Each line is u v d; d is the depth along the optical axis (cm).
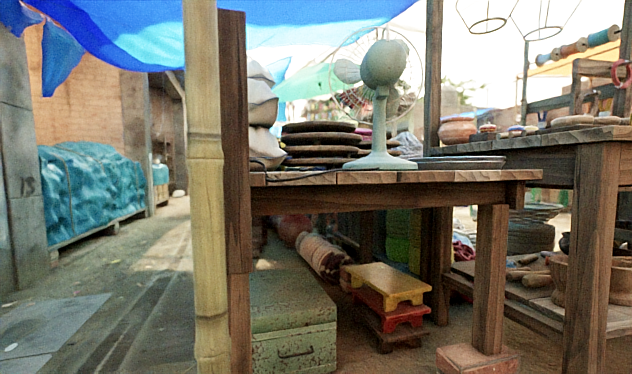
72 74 418.7
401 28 383.1
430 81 130.1
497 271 86.4
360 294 126.8
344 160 98.5
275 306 101.0
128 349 115.8
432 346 116.8
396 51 70.0
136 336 124.9
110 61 264.5
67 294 170.1
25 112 187.0
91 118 429.1
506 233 86.1
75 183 253.9
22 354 114.7
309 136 96.4
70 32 214.5
